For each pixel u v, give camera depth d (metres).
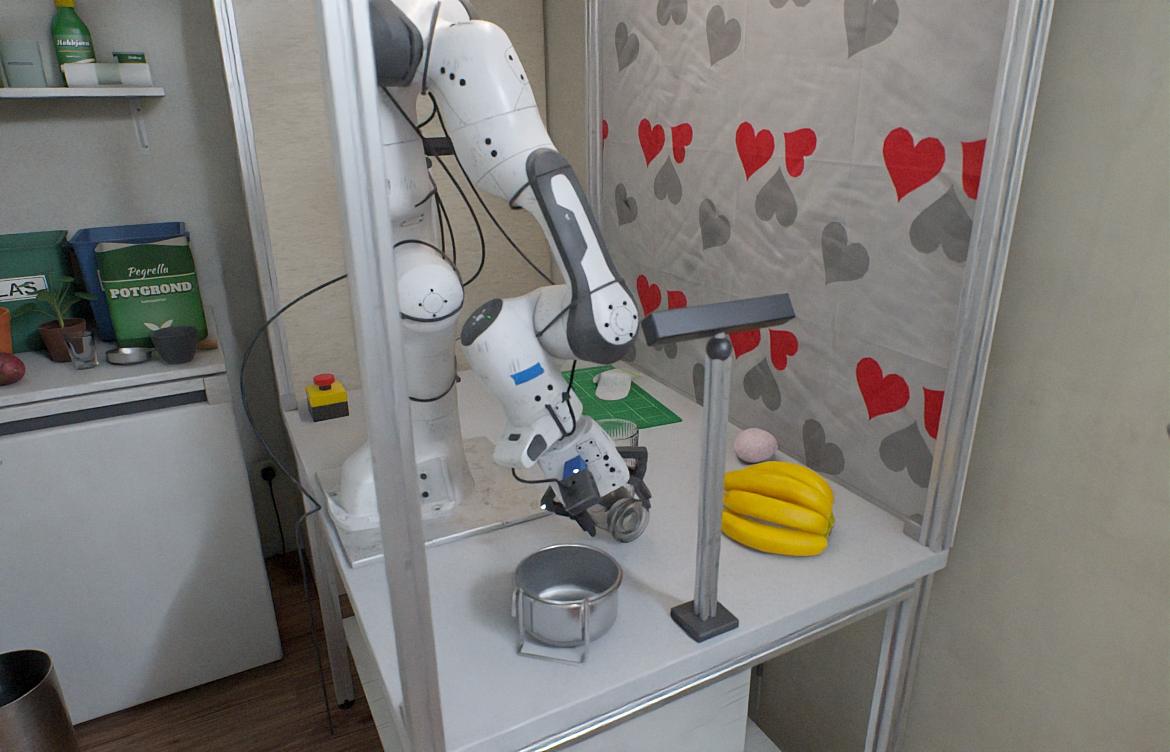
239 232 2.095
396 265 0.977
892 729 1.148
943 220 0.960
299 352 1.940
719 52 1.286
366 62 0.495
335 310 1.952
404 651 0.656
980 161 0.901
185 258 1.704
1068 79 0.870
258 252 1.421
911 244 1.010
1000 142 0.851
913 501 1.086
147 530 1.656
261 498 2.361
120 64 1.718
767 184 1.240
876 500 1.150
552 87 2.028
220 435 1.669
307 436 1.401
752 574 0.988
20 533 1.535
